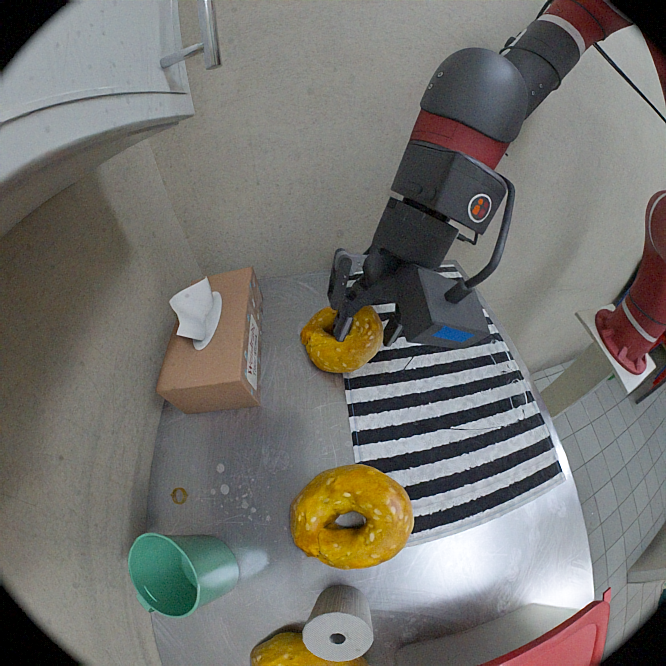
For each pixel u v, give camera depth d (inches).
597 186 13.07
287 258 18.54
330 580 6.11
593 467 28.51
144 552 4.48
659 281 7.70
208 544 5.99
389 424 10.26
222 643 3.45
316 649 2.77
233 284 13.44
